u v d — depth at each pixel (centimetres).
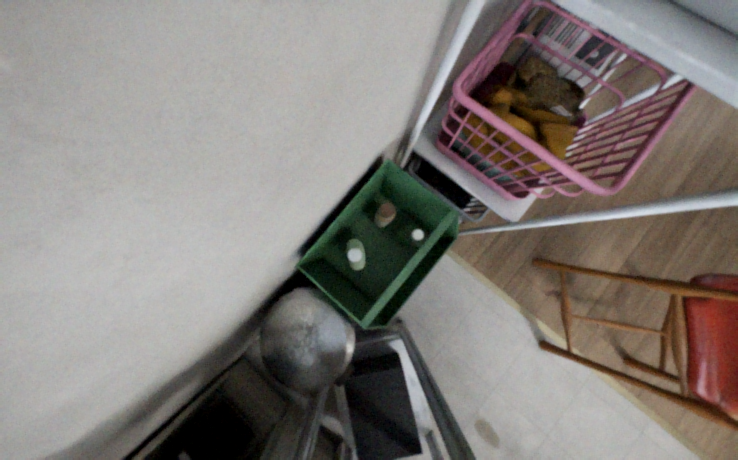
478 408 94.1
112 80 7.9
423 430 80.9
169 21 8.0
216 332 41.1
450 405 94.8
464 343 97.9
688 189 101.8
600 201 103.2
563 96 49.5
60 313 12.4
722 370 52.0
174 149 11.4
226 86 11.3
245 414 83.3
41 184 8.2
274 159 19.0
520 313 98.2
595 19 20.7
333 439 95.5
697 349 53.9
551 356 95.3
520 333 97.2
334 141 26.3
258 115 14.3
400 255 74.8
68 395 18.1
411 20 21.7
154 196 12.2
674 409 90.2
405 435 72.1
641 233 100.3
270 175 20.1
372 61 21.0
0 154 7.0
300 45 13.3
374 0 15.7
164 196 12.7
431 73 39.9
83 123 8.0
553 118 45.9
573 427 91.3
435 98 40.2
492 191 59.9
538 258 100.2
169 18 8.0
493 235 103.7
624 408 91.2
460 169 61.2
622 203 102.5
